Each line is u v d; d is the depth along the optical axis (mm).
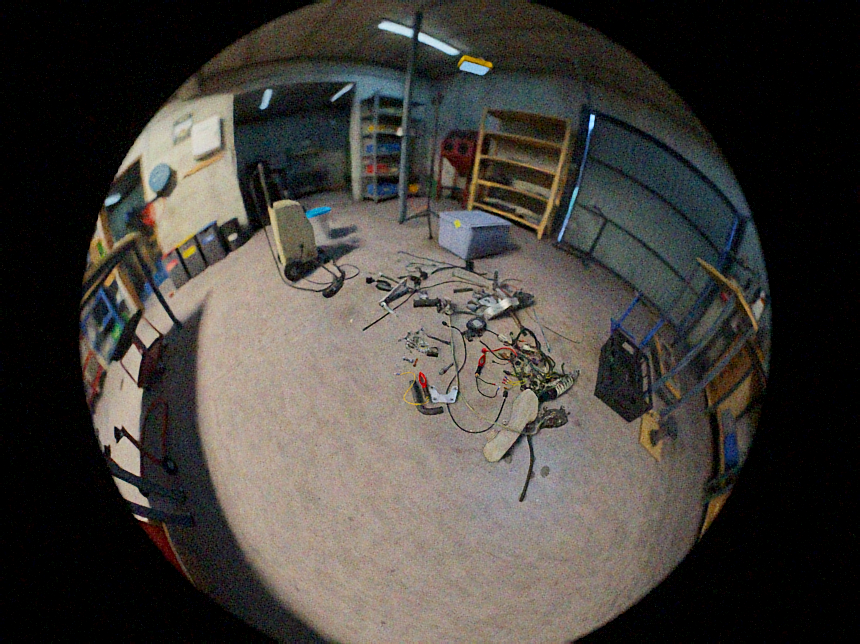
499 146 1993
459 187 2933
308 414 576
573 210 1884
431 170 1383
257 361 683
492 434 533
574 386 714
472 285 1164
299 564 201
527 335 911
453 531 363
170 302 898
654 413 539
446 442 564
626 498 307
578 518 326
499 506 413
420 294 1029
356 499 413
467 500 434
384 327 881
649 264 1346
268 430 501
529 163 1885
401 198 1773
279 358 712
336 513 369
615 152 930
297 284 1079
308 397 619
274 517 297
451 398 655
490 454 486
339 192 3784
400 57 867
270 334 794
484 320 919
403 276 1157
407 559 291
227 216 1392
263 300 962
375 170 2260
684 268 879
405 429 586
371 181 2663
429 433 583
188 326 742
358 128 1825
